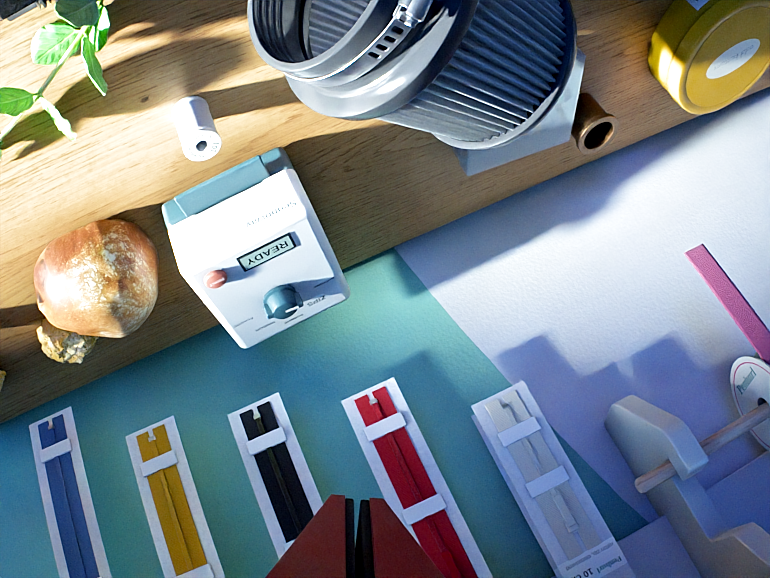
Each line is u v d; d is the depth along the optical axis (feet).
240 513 1.955
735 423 1.634
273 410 1.874
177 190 1.723
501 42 1.228
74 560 1.699
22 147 1.420
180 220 1.678
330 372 2.157
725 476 1.843
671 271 2.201
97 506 2.004
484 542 1.841
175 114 1.517
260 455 1.808
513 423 1.773
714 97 2.113
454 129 1.386
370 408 1.844
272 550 1.890
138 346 2.125
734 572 1.454
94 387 2.220
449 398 2.070
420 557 0.431
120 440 2.112
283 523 1.708
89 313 1.627
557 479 1.683
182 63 1.452
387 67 1.149
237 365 2.205
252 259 1.659
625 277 2.210
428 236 2.376
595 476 1.897
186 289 2.022
